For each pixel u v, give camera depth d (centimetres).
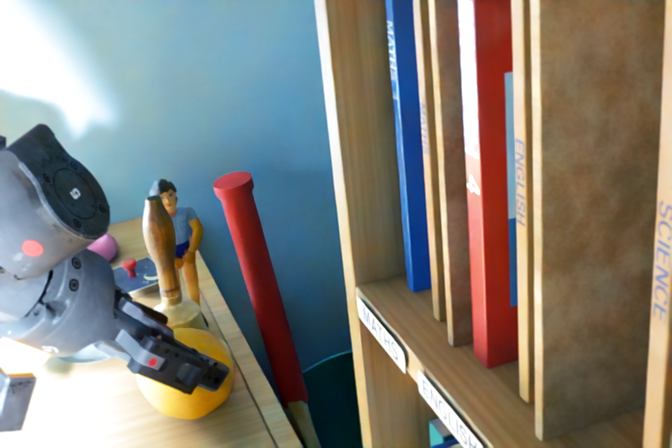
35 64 100.9
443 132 42.7
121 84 105.0
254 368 77.7
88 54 102.5
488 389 43.9
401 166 50.4
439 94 41.9
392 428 60.4
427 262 52.9
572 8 32.4
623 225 36.9
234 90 109.9
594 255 37.0
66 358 82.0
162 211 73.3
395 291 53.9
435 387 45.3
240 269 119.0
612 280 37.8
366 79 50.6
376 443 60.4
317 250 121.9
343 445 115.6
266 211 117.3
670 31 27.5
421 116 45.8
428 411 60.9
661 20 33.9
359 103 51.0
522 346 41.6
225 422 71.0
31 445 70.7
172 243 74.3
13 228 49.8
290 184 117.0
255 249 86.4
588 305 37.8
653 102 35.2
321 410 111.8
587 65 33.5
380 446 60.6
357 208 53.4
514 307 44.5
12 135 102.8
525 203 38.2
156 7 103.2
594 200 35.9
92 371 79.9
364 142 51.9
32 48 100.1
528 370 41.7
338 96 50.4
